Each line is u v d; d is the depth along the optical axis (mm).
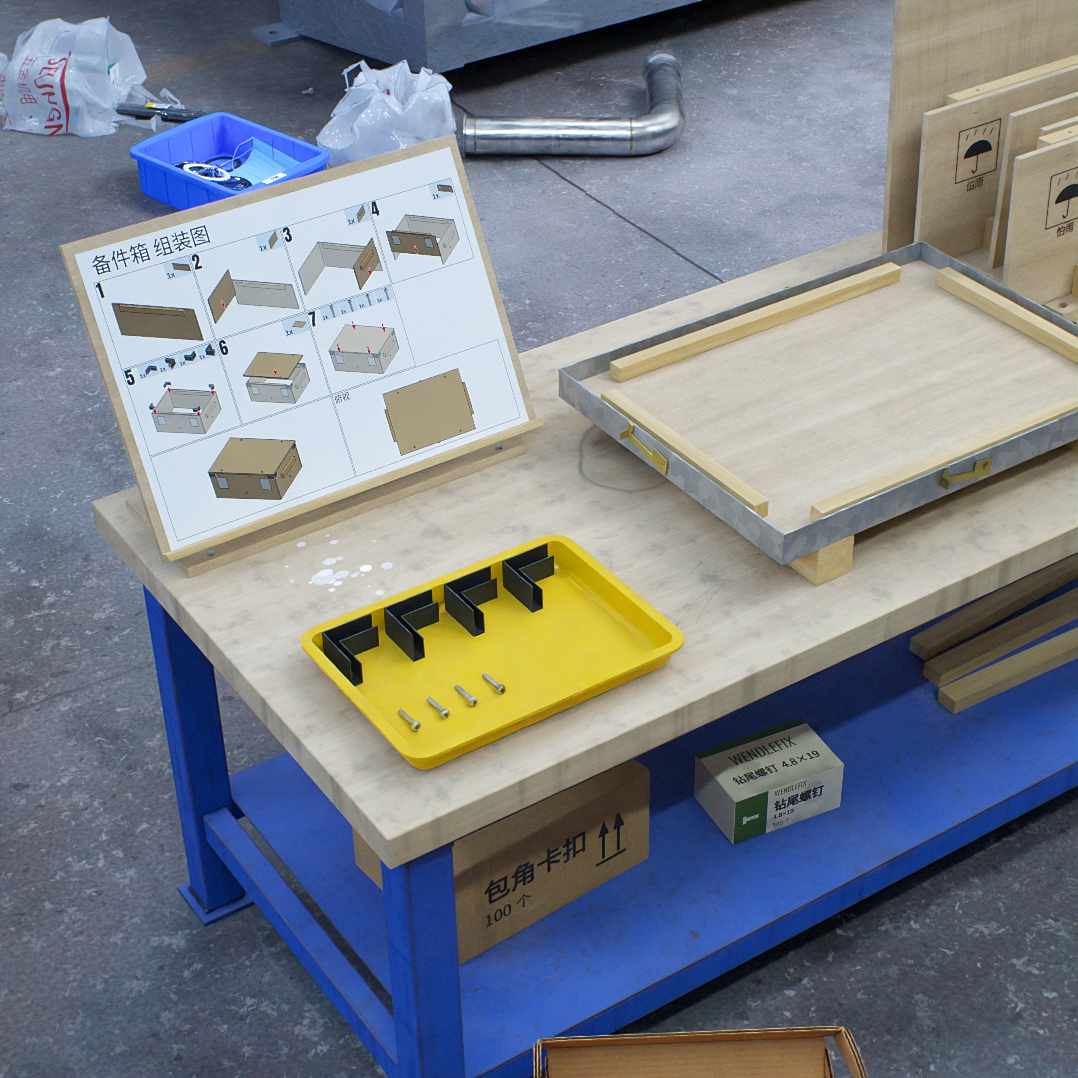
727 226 3880
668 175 4069
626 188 4024
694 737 2429
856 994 2307
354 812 1767
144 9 4878
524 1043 2052
